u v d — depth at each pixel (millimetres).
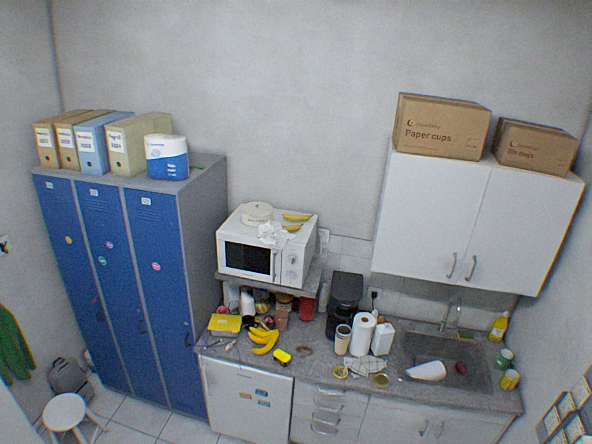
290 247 1732
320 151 1884
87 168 1653
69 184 1682
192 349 2031
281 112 1836
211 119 1940
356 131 1792
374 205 1952
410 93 1581
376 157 1829
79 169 1705
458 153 1452
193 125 1981
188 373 2159
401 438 1963
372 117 1741
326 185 1964
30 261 2062
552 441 1256
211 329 1982
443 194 1529
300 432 2151
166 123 1819
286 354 1876
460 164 1453
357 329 1865
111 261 1856
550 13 1332
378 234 1691
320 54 1660
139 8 1735
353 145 1828
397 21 1515
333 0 1534
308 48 1659
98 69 1950
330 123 1804
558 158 1353
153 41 1805
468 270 1665
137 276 1857
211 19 1691
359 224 2026
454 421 1799
